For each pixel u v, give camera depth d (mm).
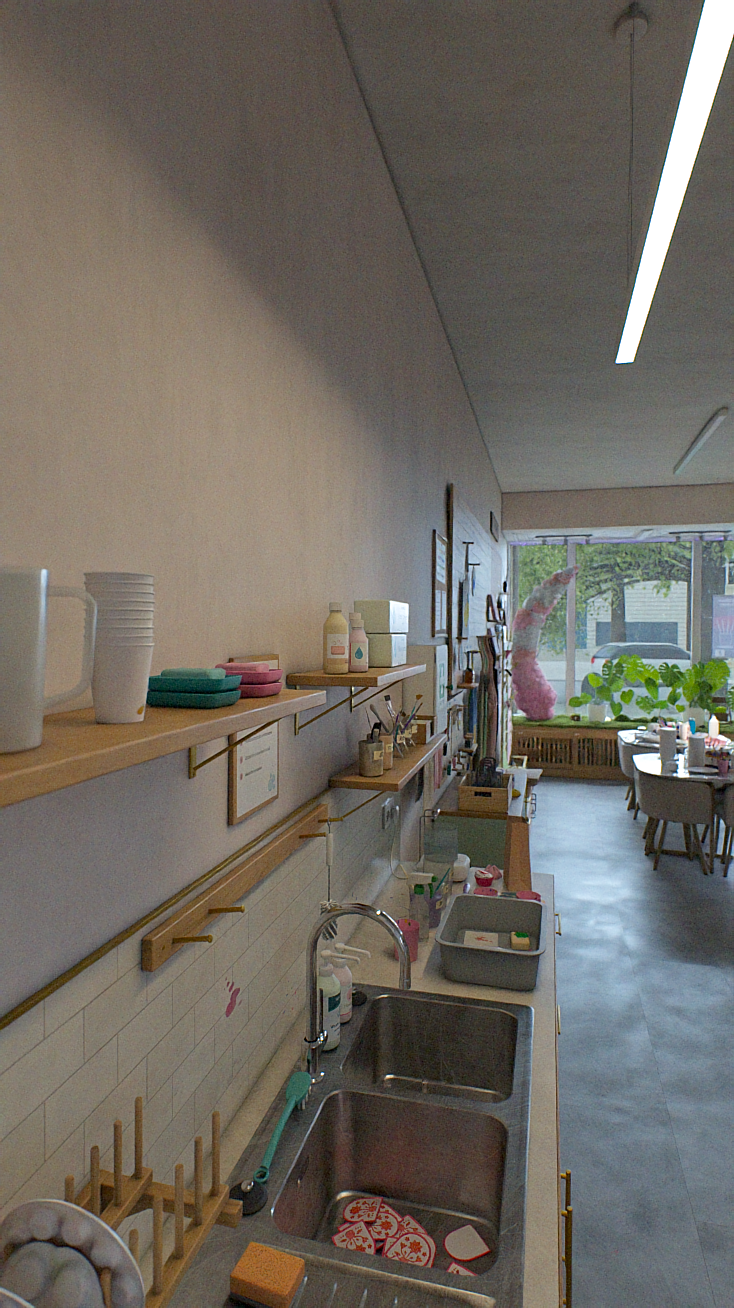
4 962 804
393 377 2749
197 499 1234
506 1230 1118
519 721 9269
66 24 892
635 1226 2207
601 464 7266
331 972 1611
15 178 810
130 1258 681
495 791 3685
